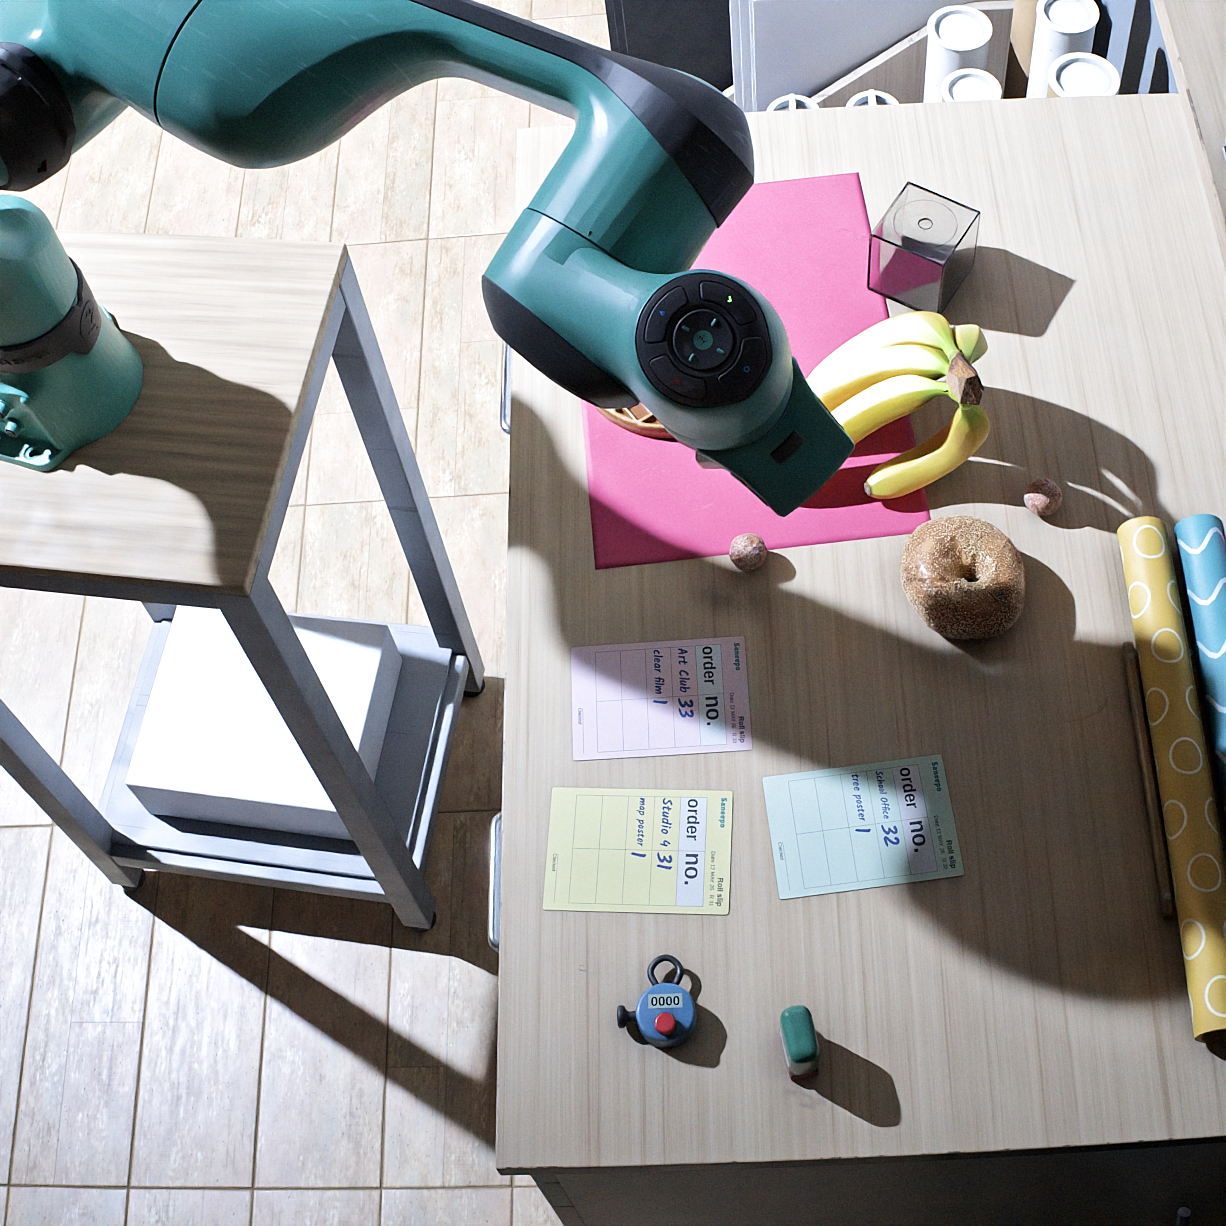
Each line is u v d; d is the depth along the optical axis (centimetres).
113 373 160.9
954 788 141.5
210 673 228.7
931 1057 131.4
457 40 96.7
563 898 140.5
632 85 94.3
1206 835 133.0
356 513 268.2
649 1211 153.6
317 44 96.2
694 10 240.3
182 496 158.6
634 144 93.8
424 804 229.1
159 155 309.3
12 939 240.7
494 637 255.5
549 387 164.5
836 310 165.3
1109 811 139.1
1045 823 139.2
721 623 150.8
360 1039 229.1
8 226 144.2
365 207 297.7
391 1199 218.7
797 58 232.5
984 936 135.4
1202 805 134.2
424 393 277.6
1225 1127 126.2
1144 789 139.3
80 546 157.2
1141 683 144.1
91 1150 225.3
